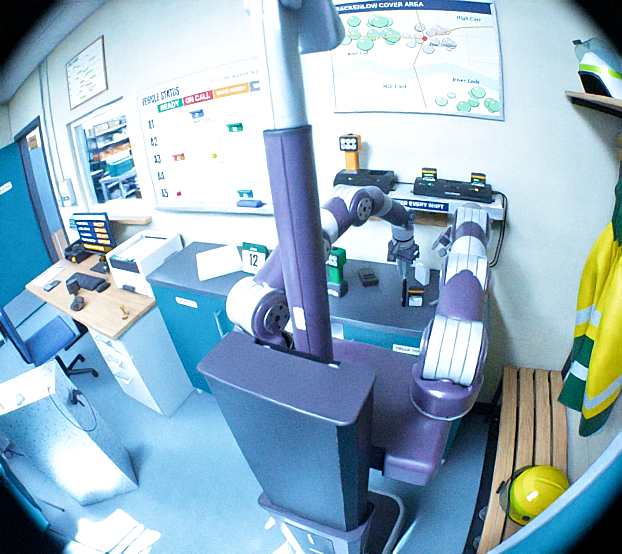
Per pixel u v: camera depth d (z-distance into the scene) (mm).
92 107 1747
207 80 1357
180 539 1195
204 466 1610
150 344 1747
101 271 2092
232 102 1375
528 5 705
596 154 873
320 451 387
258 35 274
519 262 1237
